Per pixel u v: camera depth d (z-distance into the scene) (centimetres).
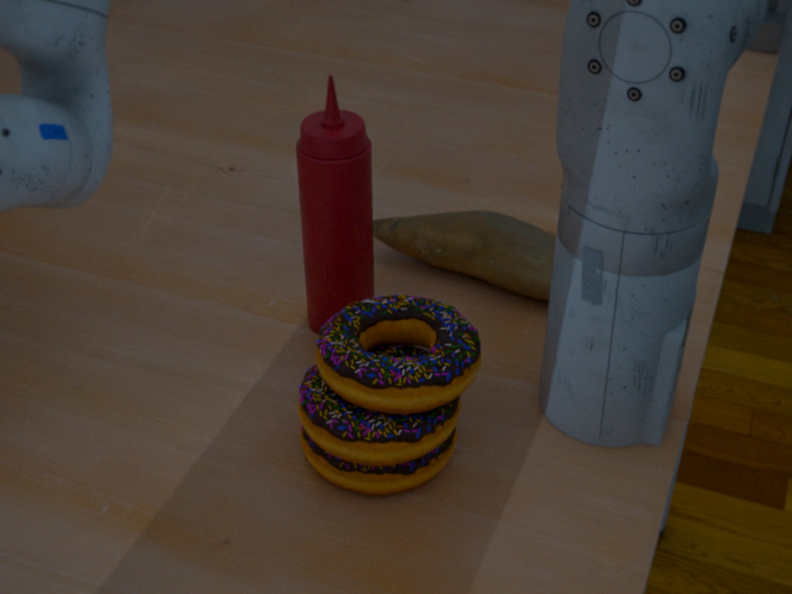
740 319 227.8
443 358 64.9
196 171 102.8
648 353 68.0
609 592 63.0
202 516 67.7
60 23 65.4
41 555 65.2
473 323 83.7
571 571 64.3
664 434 73.8
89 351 80.9
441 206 97.7
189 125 110.4
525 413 75.5
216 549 65.6
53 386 77.6
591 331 67.7
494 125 110.5
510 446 72.8
